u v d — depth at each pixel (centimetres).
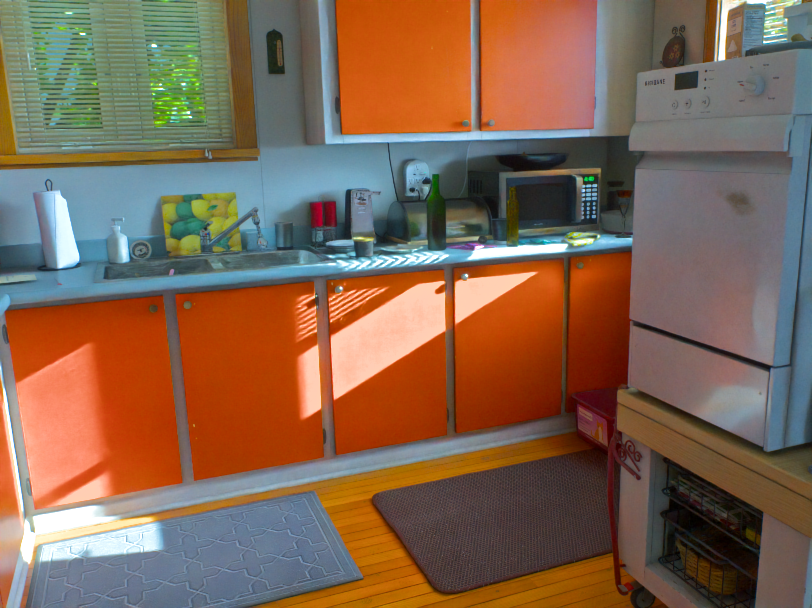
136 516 258.0
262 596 209.3
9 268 275.7
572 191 321.0
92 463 249.6
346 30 274.3
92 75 277.2
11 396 238.0
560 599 205.2
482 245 294.1
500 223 299.3
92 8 283.9
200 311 252.7
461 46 291.9
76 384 242.7
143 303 245.4
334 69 277.4
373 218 327.5
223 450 265.5
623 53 321.6
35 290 230.3
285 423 272.1
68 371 241.0
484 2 291.8
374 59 280.2
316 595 210.1
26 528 241.3
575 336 312.1
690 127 156.0
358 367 278.4
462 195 341.1
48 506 247.1
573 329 311.0
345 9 272.6
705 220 157.0
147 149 289.1
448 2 286.4
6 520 206.2
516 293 297.3
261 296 259.5
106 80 279.2
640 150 171.2
